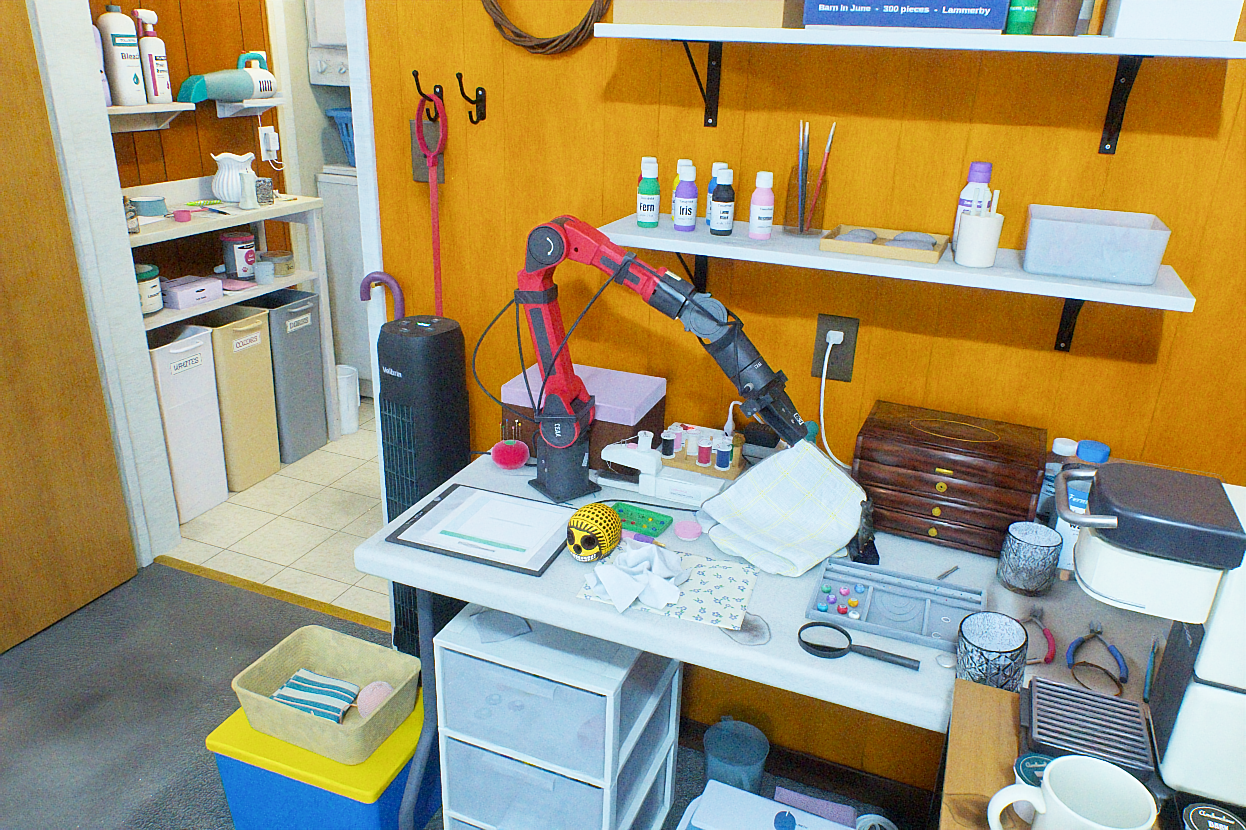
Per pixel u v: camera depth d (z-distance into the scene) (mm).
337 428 3421
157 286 2628
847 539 1330
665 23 1297
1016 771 798
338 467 3225
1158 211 1321
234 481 3004
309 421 3277
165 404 2660
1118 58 1276
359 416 3663
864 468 1365
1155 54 1078
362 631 2344
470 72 1652
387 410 1693
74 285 2203
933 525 1351
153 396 2526
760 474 1365
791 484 1342
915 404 1552
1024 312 1436
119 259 2352
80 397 2270
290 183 3401
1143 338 1385
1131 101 1287
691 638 1137
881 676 1077
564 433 1407
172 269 2984
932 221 1442
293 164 3398
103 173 2268
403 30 1674
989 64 1338
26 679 2128
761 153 1506
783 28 1224
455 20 1629
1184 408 1397
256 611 2408
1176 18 1095
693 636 1139
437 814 1800
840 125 1445
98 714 2028
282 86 3280
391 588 2172
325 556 2673
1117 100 1289
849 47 1401
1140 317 1377
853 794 1866
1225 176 1276
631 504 1458
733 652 1117
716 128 1520
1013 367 1471
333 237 3576
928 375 1527
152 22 2674
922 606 1207
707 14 1273
